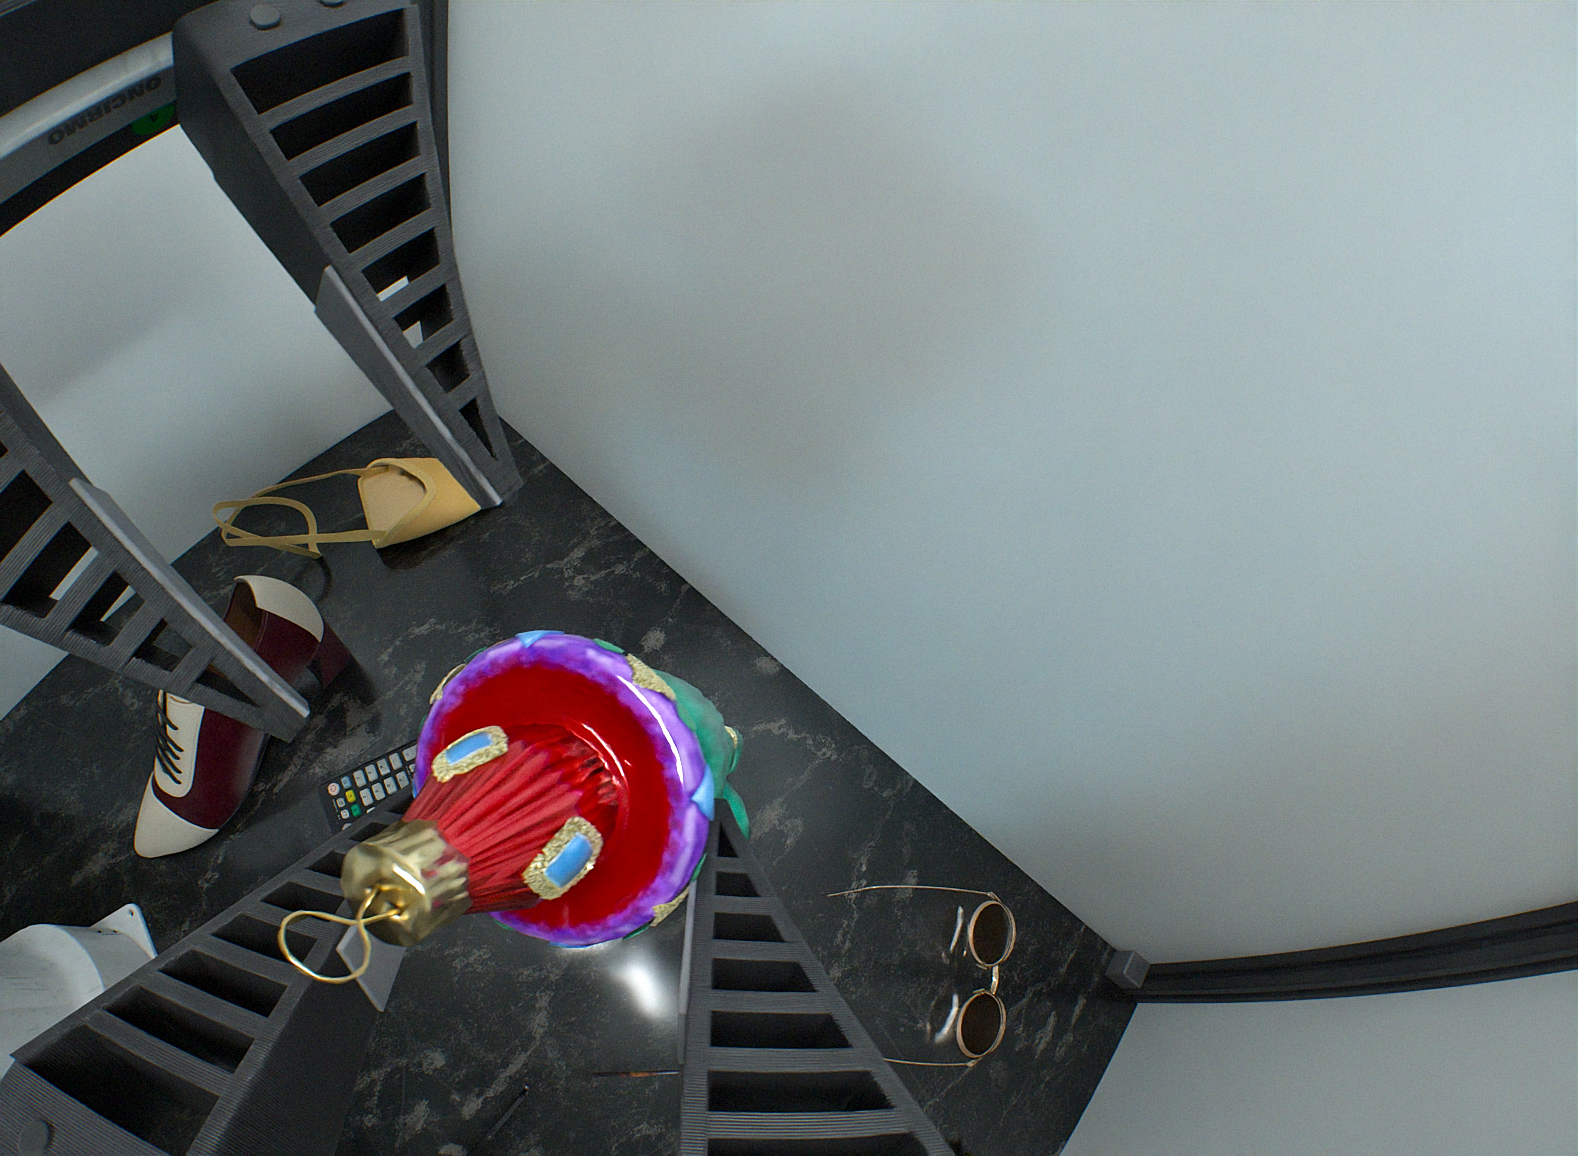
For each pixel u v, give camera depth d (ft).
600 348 1.292
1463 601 0.468
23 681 0.931
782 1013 0.205
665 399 1.275
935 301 0.765
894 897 1.474
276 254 0.203
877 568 1.212
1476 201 0.248
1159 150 0.447
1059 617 0.989
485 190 1.136
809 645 1.549
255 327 1.096
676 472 1.428
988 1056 1.317
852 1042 0.192
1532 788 0.463
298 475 1.535
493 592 1.560
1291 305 0.460
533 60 0.798
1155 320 0.587
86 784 0.954
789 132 0.694
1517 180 0.206
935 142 0.597
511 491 0.278
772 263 0.881
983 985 1.411
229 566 1.347
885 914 1.447
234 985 0.173
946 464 0.946
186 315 0.902
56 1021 0.515
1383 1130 0.547
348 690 1.327
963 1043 1.296
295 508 1.487
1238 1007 1.125
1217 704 0.857
